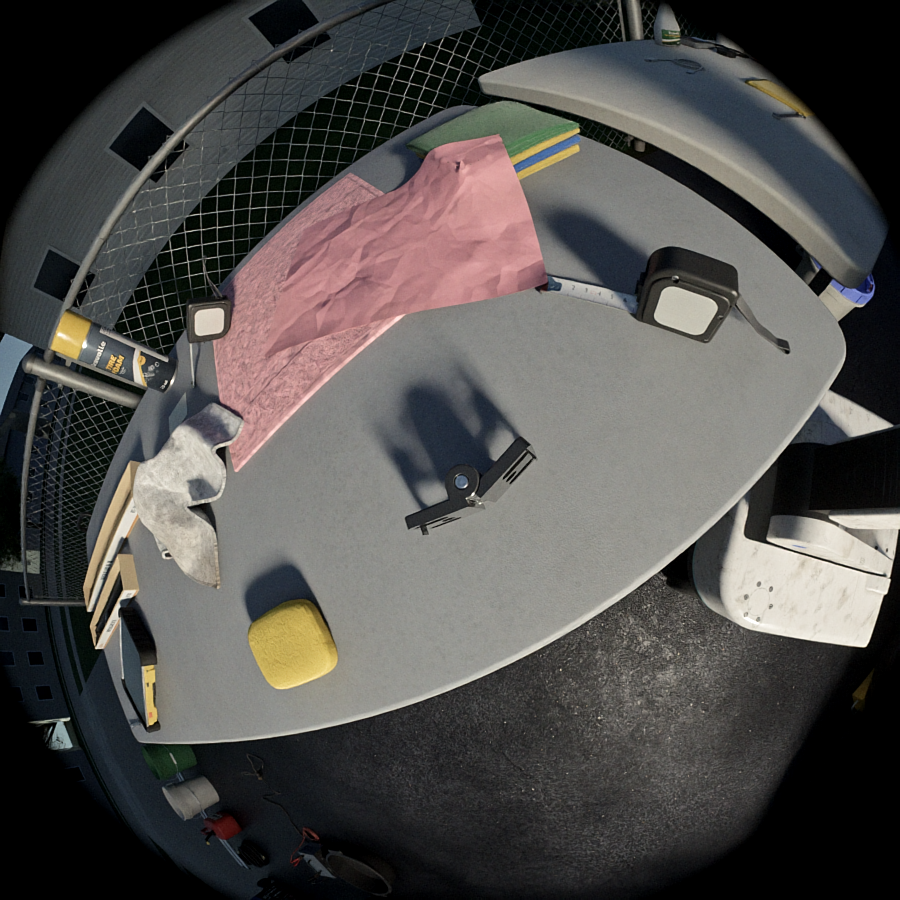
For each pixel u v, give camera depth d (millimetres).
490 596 194
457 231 260
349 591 228
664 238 196
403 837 728
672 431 175
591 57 296
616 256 209
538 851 562
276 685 212
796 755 323
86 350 266
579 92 272
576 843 533
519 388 216
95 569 488
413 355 251
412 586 213
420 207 283
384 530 229
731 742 484
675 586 613
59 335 217
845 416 327
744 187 187
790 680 462
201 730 266
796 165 137
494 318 234
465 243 255
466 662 189
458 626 196
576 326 210
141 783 1637
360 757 887
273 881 760
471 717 813
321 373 278
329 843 797
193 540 299
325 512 250
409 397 244
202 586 296
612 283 206
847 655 364
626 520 175
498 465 169
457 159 234
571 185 237
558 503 192
